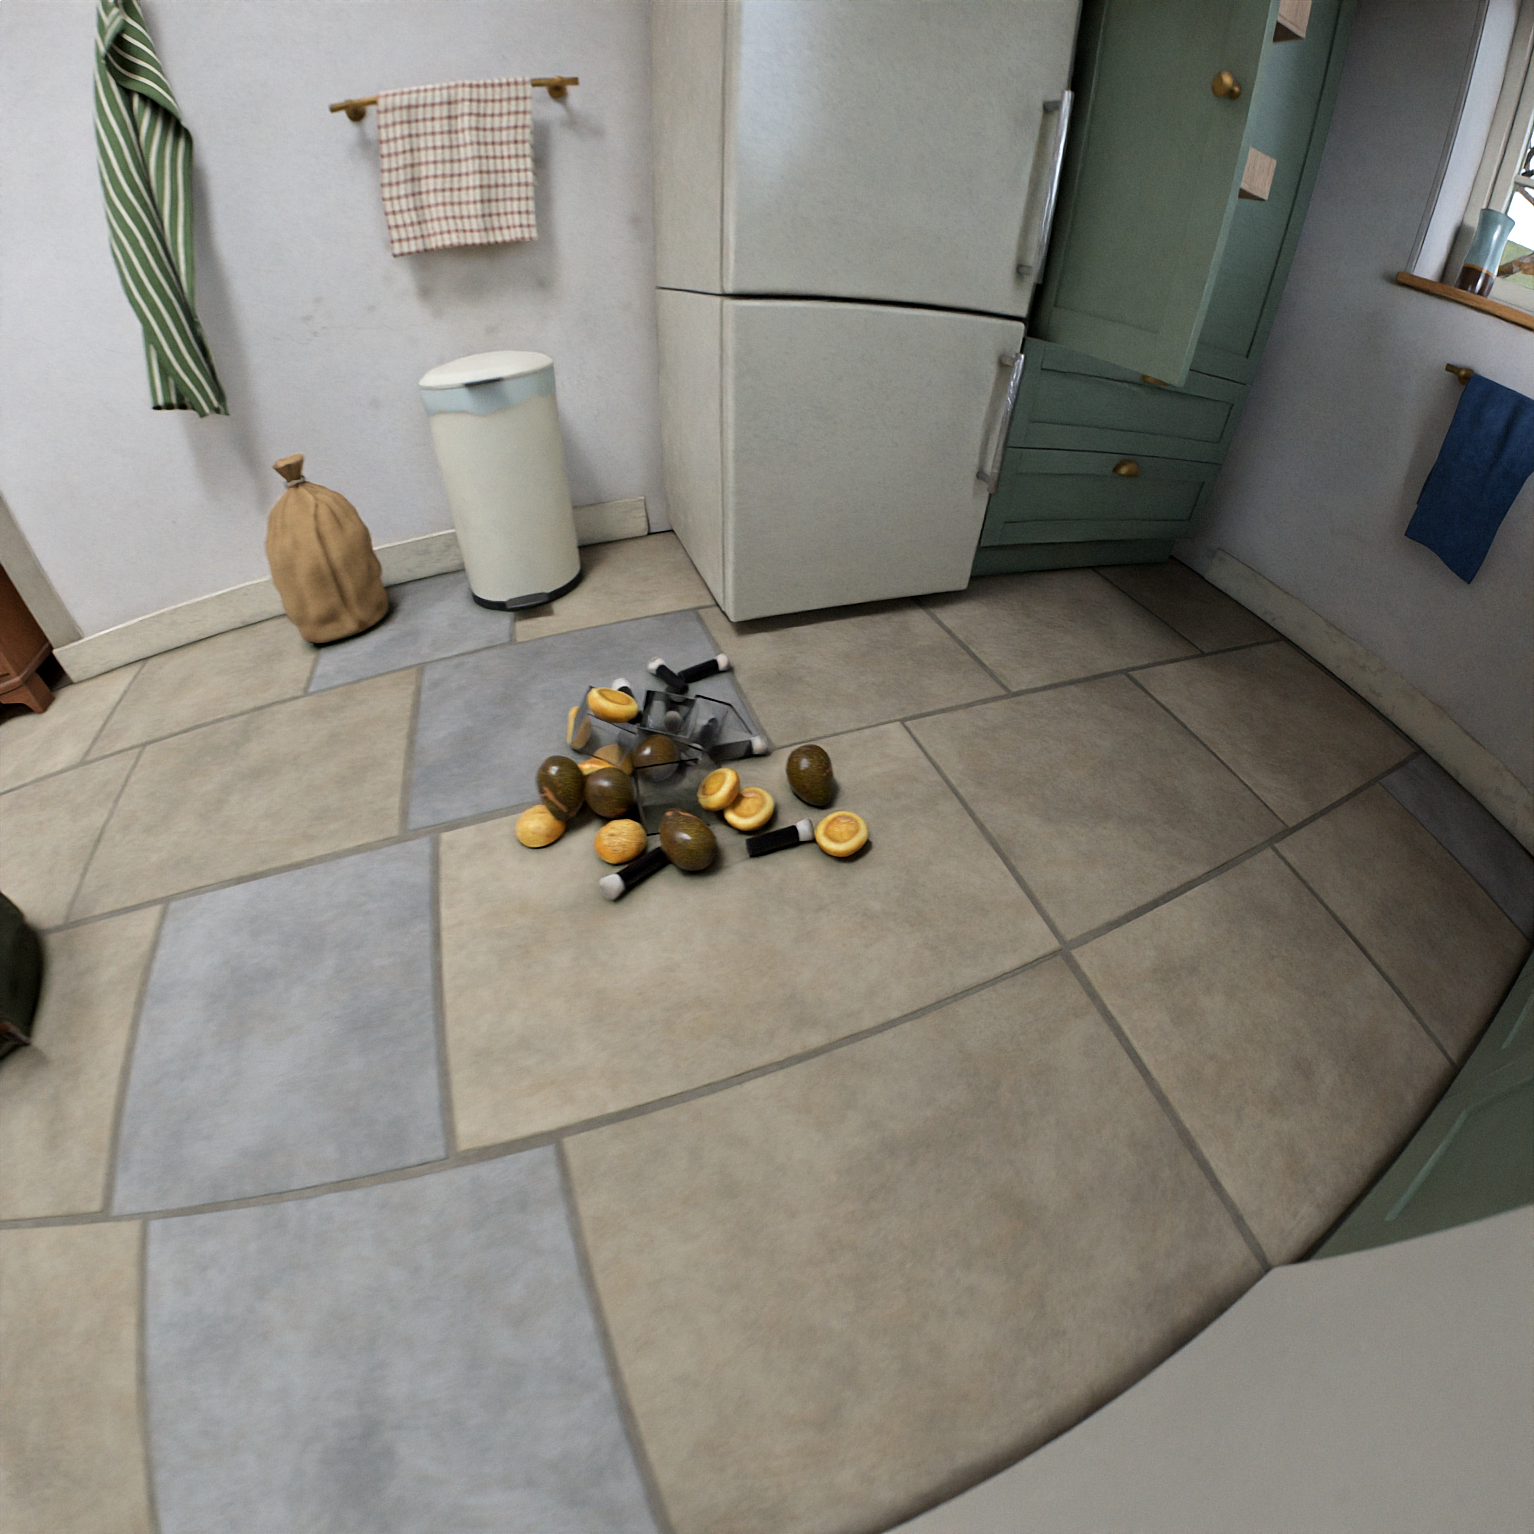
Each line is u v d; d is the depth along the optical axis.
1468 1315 0.169
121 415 0.852
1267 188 0.544
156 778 0.921
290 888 0.785
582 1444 0.386
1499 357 0.731
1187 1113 0.624
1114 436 1.296
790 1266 0.520
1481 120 0.523
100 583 1.049
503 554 1.238
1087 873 0.882
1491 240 0.638
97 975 0.630
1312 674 1.375
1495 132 0.530
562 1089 0.634
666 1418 0.411
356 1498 0.308
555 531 1.279
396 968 0.717
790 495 1.081
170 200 0.579
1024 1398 0.424
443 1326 0.443
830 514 1.139
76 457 0.845
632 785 0.874
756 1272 0.515
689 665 1.204
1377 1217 0.375
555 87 0.787
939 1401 0.427
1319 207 0.938
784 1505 0.359
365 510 1.291
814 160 0.671
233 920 0.734
